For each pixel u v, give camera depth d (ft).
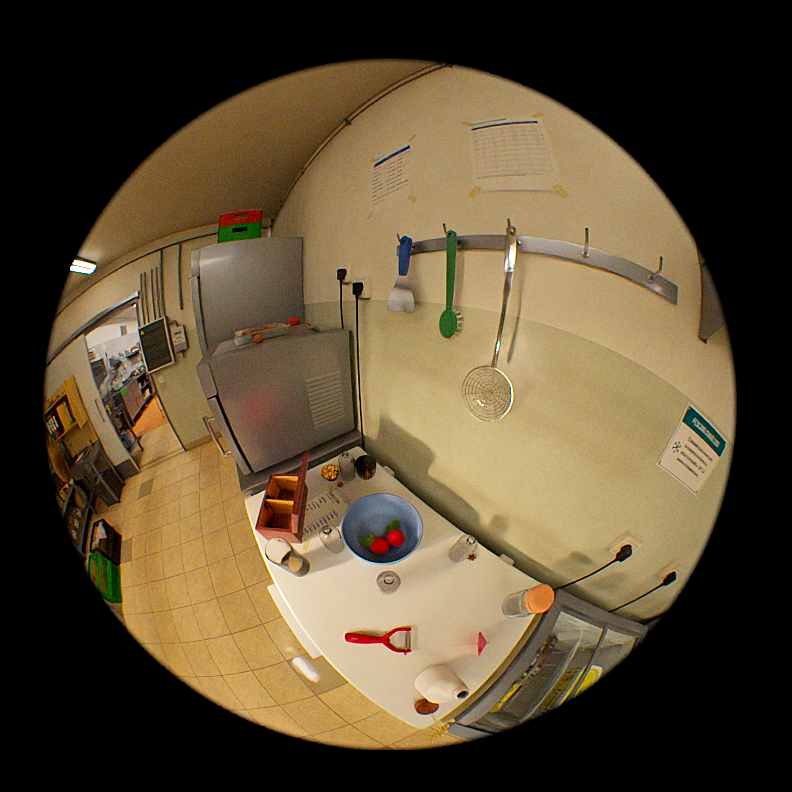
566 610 0.626
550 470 1.137
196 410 5.575
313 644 0.689
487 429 1.522
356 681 0.390
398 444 2.609
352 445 3.140
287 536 1.457
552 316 0.864
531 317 0.976
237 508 4.127
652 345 0.359
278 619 1.891
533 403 1.153
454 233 0.977
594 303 0.611
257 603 2.058
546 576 1.194
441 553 1.562
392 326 1.977
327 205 1.992
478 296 1.202
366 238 1.752
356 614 1.006
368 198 1.453
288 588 1.114
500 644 0.587
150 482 3.460
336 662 0.547
